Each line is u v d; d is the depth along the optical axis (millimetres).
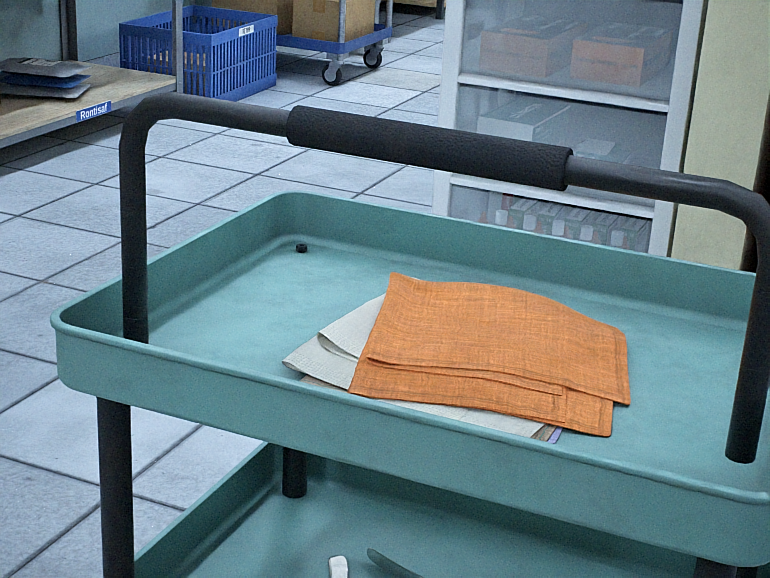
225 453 1913
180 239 2798
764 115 1735
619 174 632
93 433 1949
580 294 948
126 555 824
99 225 2856
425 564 998
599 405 768
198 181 3213
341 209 1010
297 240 1028
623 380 801
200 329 852
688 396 796
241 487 1052
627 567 1007
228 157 3435
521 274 965
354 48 4323
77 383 757
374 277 961
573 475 640
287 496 1080
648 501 628
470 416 742
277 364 807
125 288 782
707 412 776
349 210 1007
